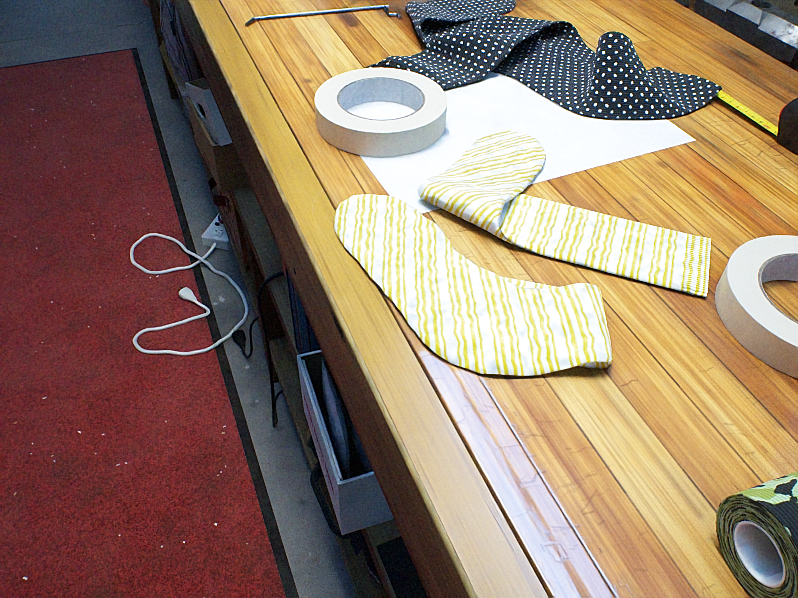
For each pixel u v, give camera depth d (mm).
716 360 426
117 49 2763
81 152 2203
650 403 400
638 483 362
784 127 605
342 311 449
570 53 730
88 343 1616
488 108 646
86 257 1836
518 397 401
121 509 1314
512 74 691
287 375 1381
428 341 424
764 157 599
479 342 419
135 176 2114
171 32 1447
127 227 1933
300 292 572
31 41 2800
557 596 317
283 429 1464
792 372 416
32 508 1309
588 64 699
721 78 708
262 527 1296
